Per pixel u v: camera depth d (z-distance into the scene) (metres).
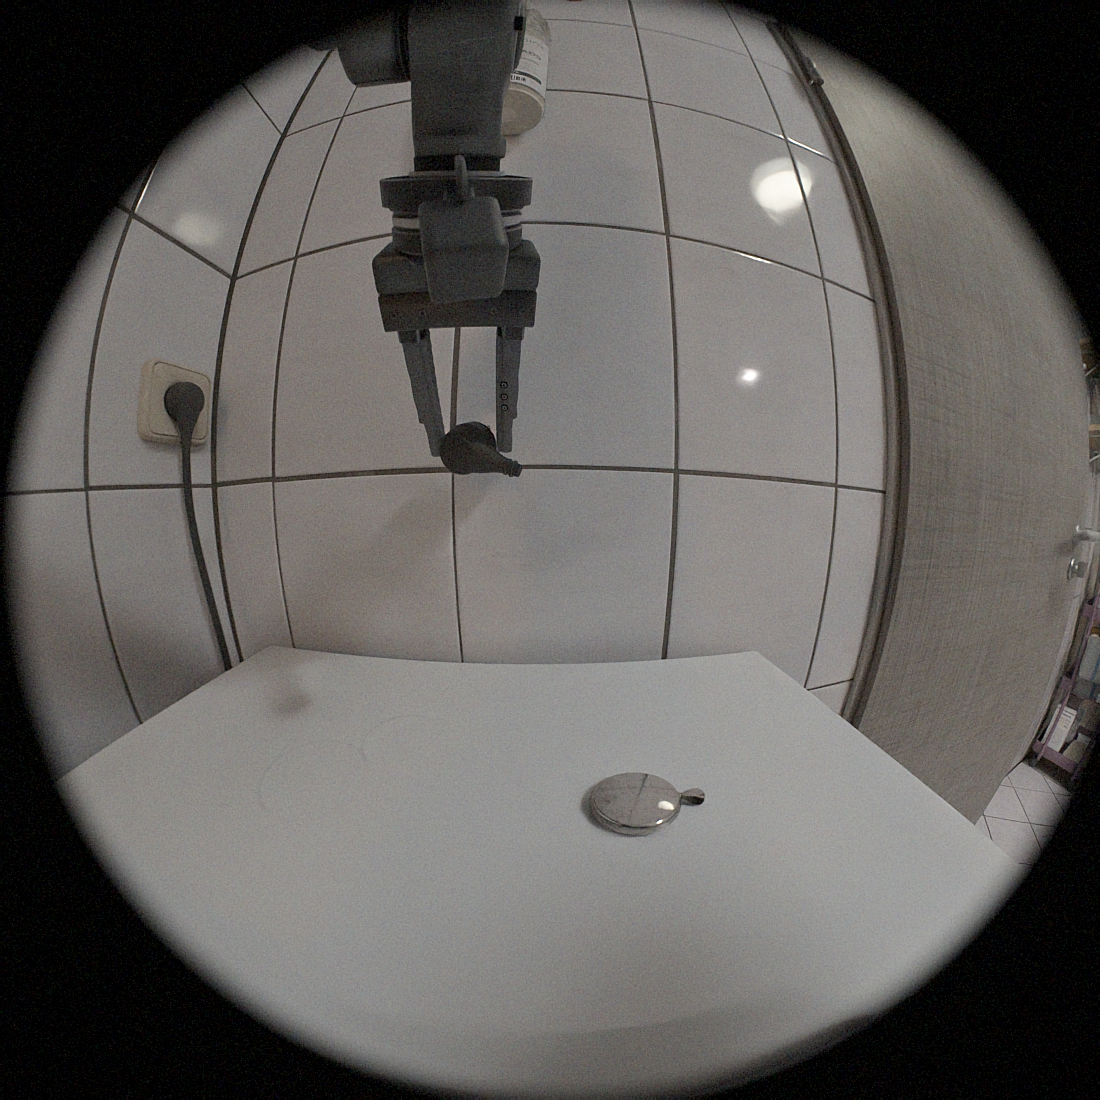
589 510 0.285
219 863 0.064
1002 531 0.278
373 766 0.144
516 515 0.282
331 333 0.244
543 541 0.287
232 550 0.268
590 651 0.305
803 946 0.054
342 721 0.176
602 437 0.276
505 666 0.270
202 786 0.095
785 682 0.227
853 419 0.286
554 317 0.257
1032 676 0.321
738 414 0.279
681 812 0.124
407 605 0.289
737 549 0.299
